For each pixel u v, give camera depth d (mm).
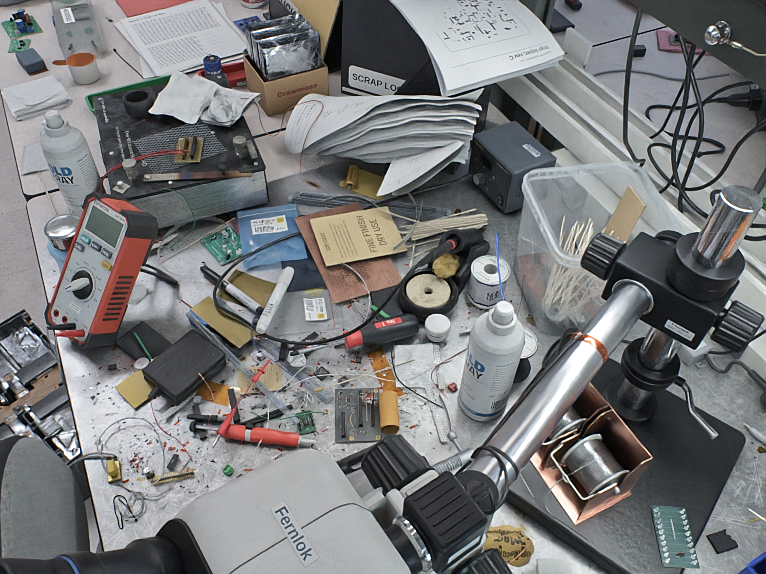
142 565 368
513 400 911
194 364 902
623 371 816
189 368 897
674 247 685
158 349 946
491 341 774
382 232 1099
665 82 1445
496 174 1123
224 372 931
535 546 781
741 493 829
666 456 832
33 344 1782
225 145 1130
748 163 1265
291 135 1208
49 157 1013
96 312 897
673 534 764
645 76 1459
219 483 824
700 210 1009
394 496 512
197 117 1162
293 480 404
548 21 1340
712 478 814
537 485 803
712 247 642
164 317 992
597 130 1174
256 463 842
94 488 816
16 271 2133
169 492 815
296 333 978
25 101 1318
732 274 653
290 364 921
